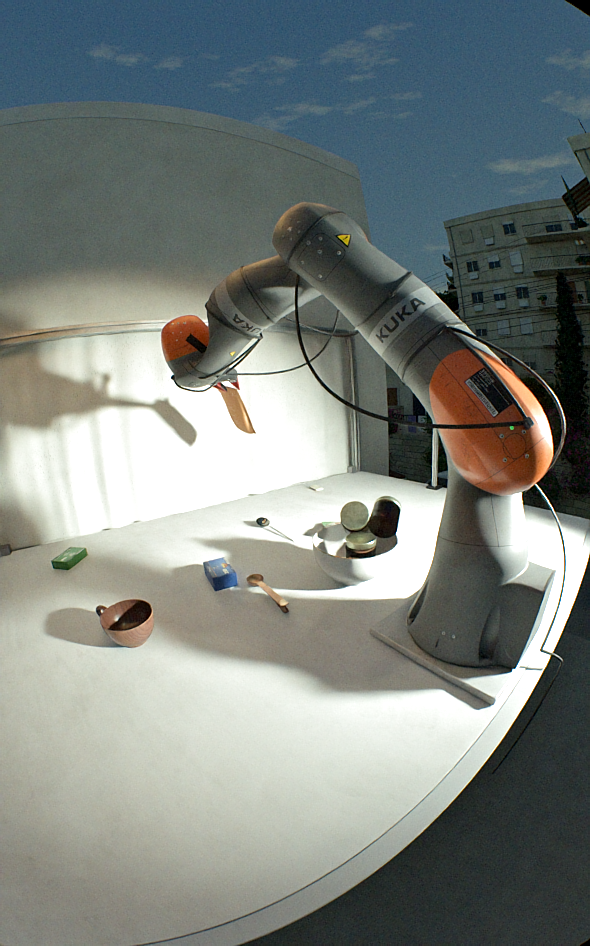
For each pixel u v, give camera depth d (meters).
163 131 0.986
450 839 0.453
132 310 1.180
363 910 0.289
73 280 1.019
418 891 0.310
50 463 1.080
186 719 0.395
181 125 1.016
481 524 0.438
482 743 0.285
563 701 0.783
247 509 1.366
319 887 0.145
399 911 0.259
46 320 1.001
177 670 0.501
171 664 0.516
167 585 0.796
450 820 0.520
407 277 0.384
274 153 1.317
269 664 0.513
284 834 0.216
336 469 1.853
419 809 0.221
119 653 0.536
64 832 0.173
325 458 1.792
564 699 0.790
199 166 1.144
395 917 0.241
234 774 0.303
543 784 0.495
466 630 0.422
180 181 1.124
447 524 0.487
